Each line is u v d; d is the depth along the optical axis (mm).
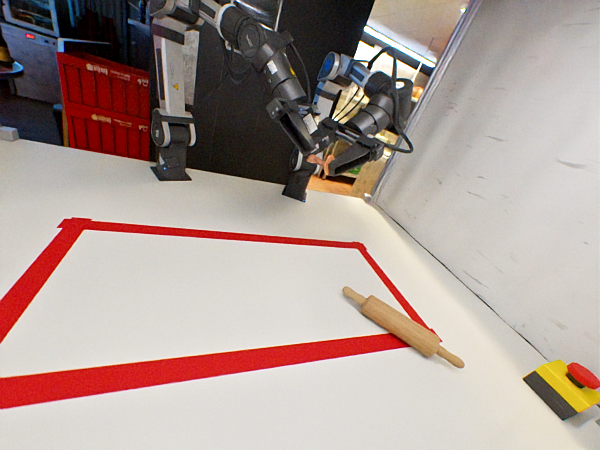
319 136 465
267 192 817
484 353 485
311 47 1216
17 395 234
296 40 1174
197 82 1122
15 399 231
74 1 3117
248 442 258
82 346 284
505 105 654
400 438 307
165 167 660
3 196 440
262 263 506
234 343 343
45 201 462
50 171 545
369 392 344
